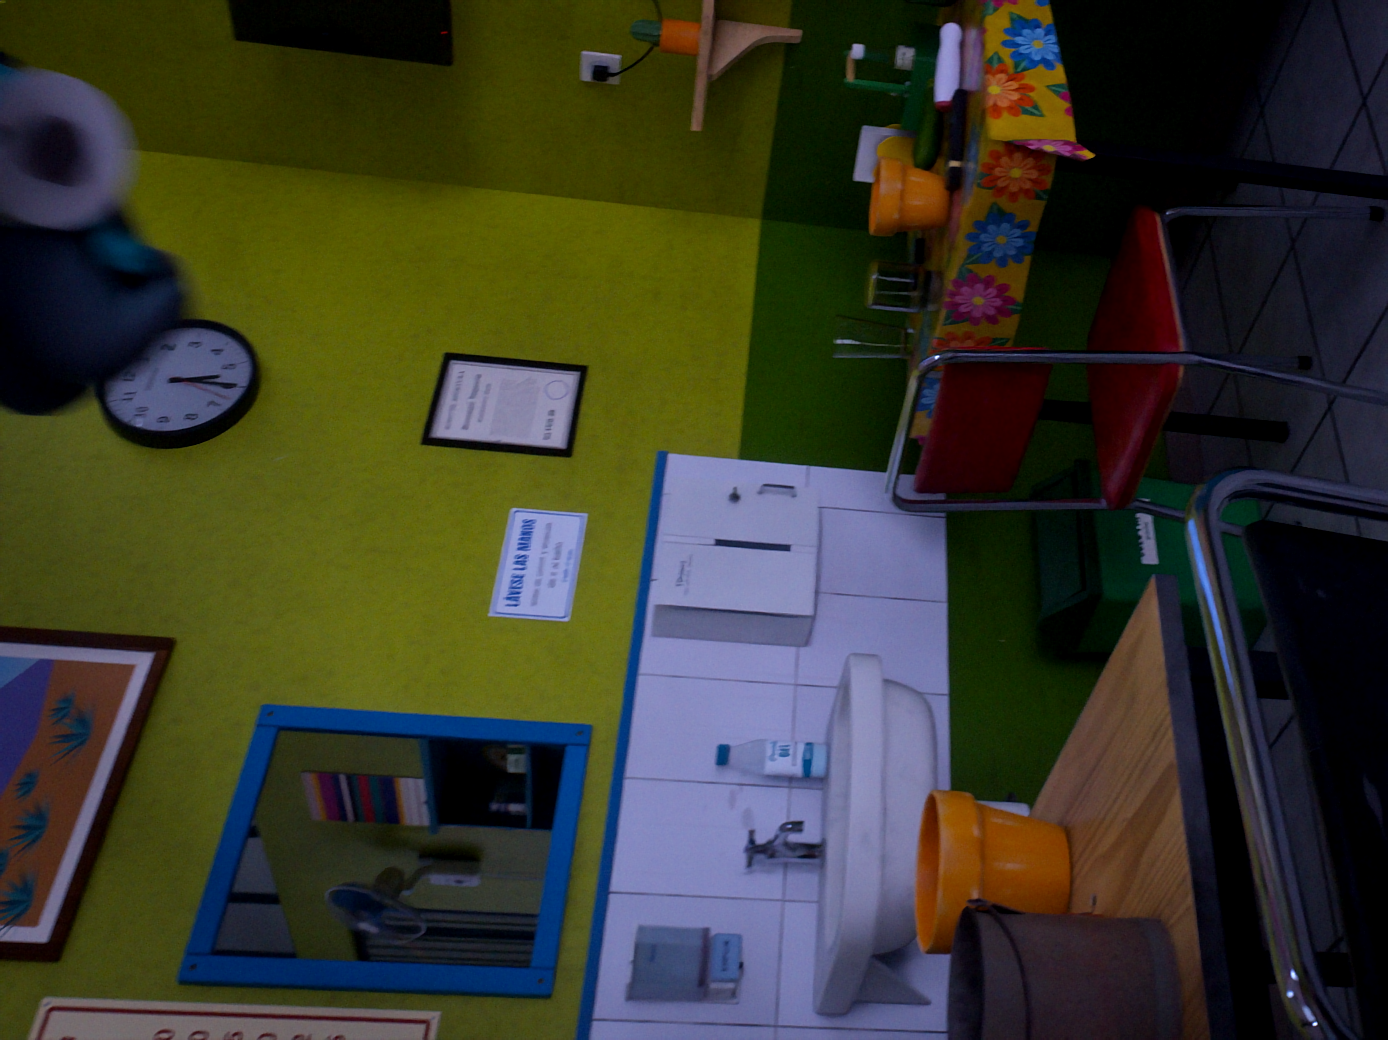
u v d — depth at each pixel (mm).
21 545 2940
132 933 2524
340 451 3202
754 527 3104
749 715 2961
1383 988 773
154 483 3077
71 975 2468
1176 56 3517
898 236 3908
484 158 3697
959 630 3175
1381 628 957
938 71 2821
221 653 2867
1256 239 3400
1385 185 2592
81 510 3011
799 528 3121
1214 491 987
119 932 2522
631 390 3439
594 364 3469
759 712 2969
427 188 3736
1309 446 2970
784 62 3505
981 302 2702
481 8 3380
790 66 3514
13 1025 2407
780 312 3668
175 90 3527
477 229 3676
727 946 2580
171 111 3572
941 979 2695
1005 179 2492
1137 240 2627
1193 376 3726
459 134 3641
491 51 3466
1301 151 3193
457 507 3162
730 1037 2571
